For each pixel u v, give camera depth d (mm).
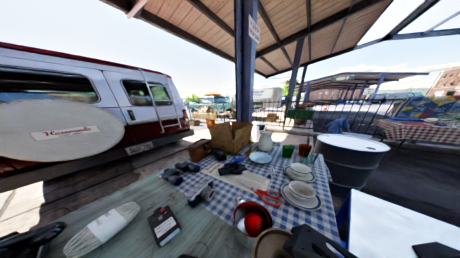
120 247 301
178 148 2426
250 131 939
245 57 1611
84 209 416
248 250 287
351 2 3406
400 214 433
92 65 1157
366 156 873
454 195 1085
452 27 5178
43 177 990
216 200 436
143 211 401
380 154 860
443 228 383
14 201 1173
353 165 932
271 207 401
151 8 2777
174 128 1985
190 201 389
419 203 1015
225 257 276
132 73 1416
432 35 5553
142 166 1764
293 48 6032
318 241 118
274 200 422
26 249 267
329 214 370
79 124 973
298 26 4322
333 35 5361
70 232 341
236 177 565
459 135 1338
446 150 1873
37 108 808
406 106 1867
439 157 1760
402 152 1953
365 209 456
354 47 6828
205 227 343
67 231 344
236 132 725
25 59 892
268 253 173
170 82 1820
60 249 301
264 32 4374
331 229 328
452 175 1356
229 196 453
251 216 320
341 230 826
